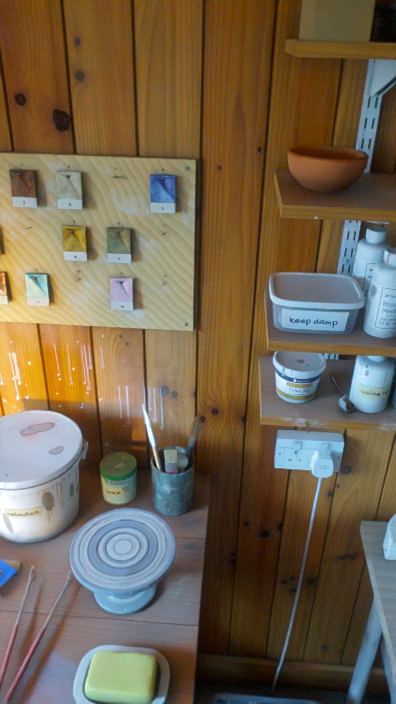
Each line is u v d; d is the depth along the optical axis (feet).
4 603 3.381
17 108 3.171
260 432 4.190
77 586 3.495
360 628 5.252
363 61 2.934
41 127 3.213
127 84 3.069
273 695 5.649
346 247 3.383
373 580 4.007
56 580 3.529
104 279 3.611
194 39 2.939
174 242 3.454
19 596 3.425
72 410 4.212
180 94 3.075
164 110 3.122
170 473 3.835
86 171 3.276
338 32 2.244
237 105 3.083
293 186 2.830
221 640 5.494
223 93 3.058
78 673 2.958
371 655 4.806
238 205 3.357
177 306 3.671
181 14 2.887
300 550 4.788
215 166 3.253
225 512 4.628
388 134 3.102
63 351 3.957
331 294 3.017
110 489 4.022
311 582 4.980
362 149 3.100
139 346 3.893
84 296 3.682
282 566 4.903
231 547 4.830
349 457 4.248
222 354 3.878
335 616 5.189
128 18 2.913
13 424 3.911
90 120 3.176
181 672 3.040
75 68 3.048
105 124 3.181
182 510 4.003
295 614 5.216
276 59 2.957
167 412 4.159
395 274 2.816
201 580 3.552
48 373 4.060
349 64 2.946
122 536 3.389
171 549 3.312
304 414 3.214
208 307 3.707
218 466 4.386
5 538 3.794
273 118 3.102
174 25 2.913
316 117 3.084
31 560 3.657
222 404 4.088
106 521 3.490
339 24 2.230
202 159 3.245
